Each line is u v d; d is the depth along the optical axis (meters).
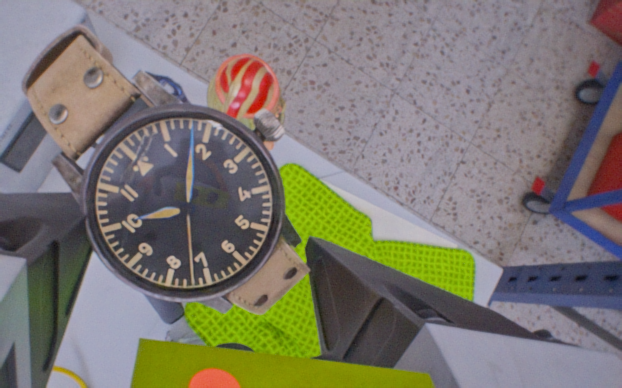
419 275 0.473
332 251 0.115
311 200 0.459
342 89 1.310
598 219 1.231
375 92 1.327
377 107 1.325
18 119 0.325
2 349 0.050
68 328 0.415
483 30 1.402
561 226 1.405
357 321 0.090
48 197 0.094
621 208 1.170
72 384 0.412
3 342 0.050
